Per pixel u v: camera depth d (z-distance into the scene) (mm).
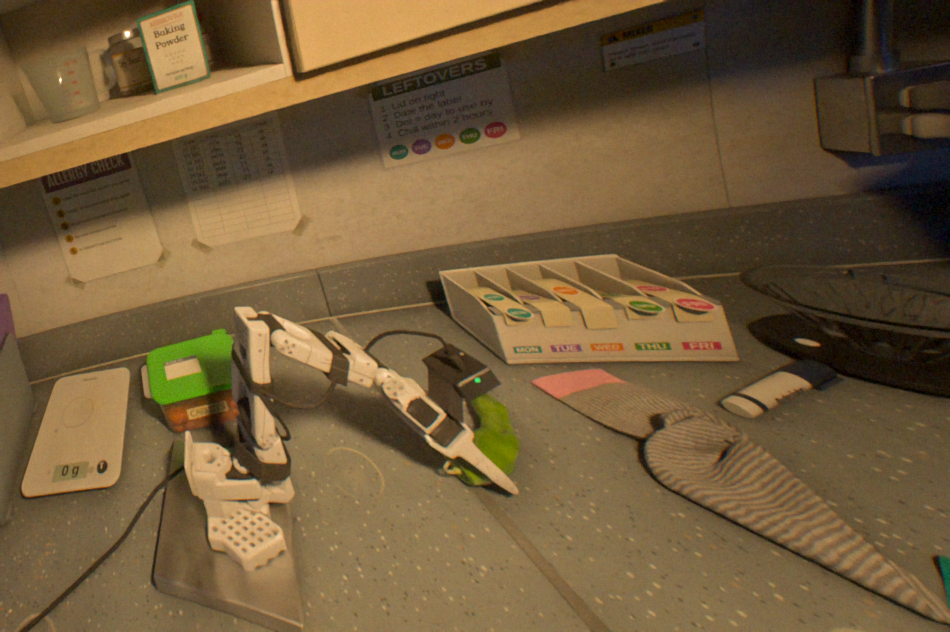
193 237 896
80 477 699
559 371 701
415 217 858
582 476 584
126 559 603
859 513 545
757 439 604
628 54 784
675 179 821
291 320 890
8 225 918
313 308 882
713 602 495
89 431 770
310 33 481
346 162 845
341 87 508
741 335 721
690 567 515
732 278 813
